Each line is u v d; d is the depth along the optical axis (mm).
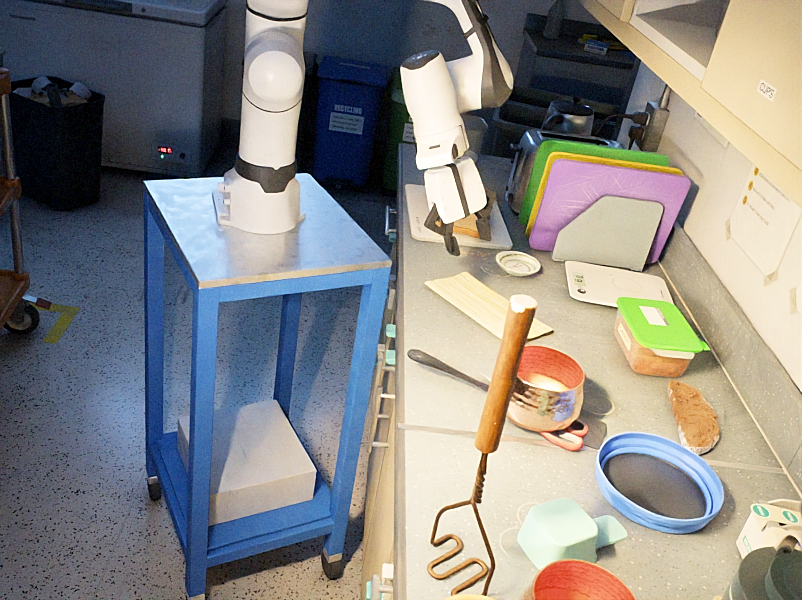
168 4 3594
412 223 1801
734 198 1578
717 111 975
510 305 784
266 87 1387
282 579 2011
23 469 2196
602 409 1308
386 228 2109
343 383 2759
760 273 1442
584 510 1095
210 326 1458
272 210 1583
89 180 3563
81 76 3708
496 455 1167
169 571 1980
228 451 1925
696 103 1040
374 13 4175
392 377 1765
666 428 1289
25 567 1927
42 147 3389
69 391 2505
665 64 1167
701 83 988
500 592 951
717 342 1516
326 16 4182
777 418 1282
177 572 1981
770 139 805
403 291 1546
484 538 909
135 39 3624
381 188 4257
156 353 1925
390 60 4299
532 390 1172
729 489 1181
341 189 4233
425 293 1553
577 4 4159
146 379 1973
